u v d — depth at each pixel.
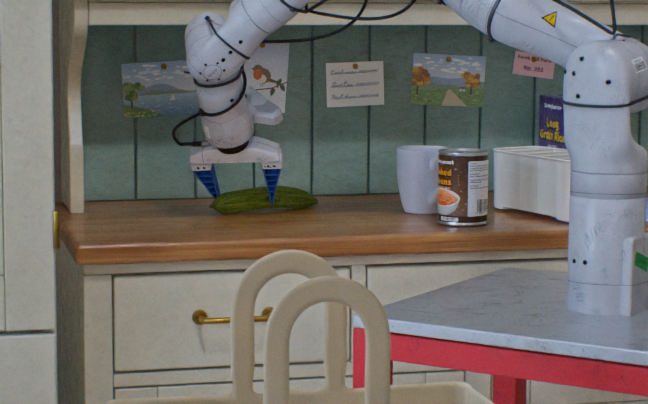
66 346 2.599
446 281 2.449
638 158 2.001
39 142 2.176
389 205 2.722
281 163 2.552
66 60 2.607
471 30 2.871
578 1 2.664
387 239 2.399
